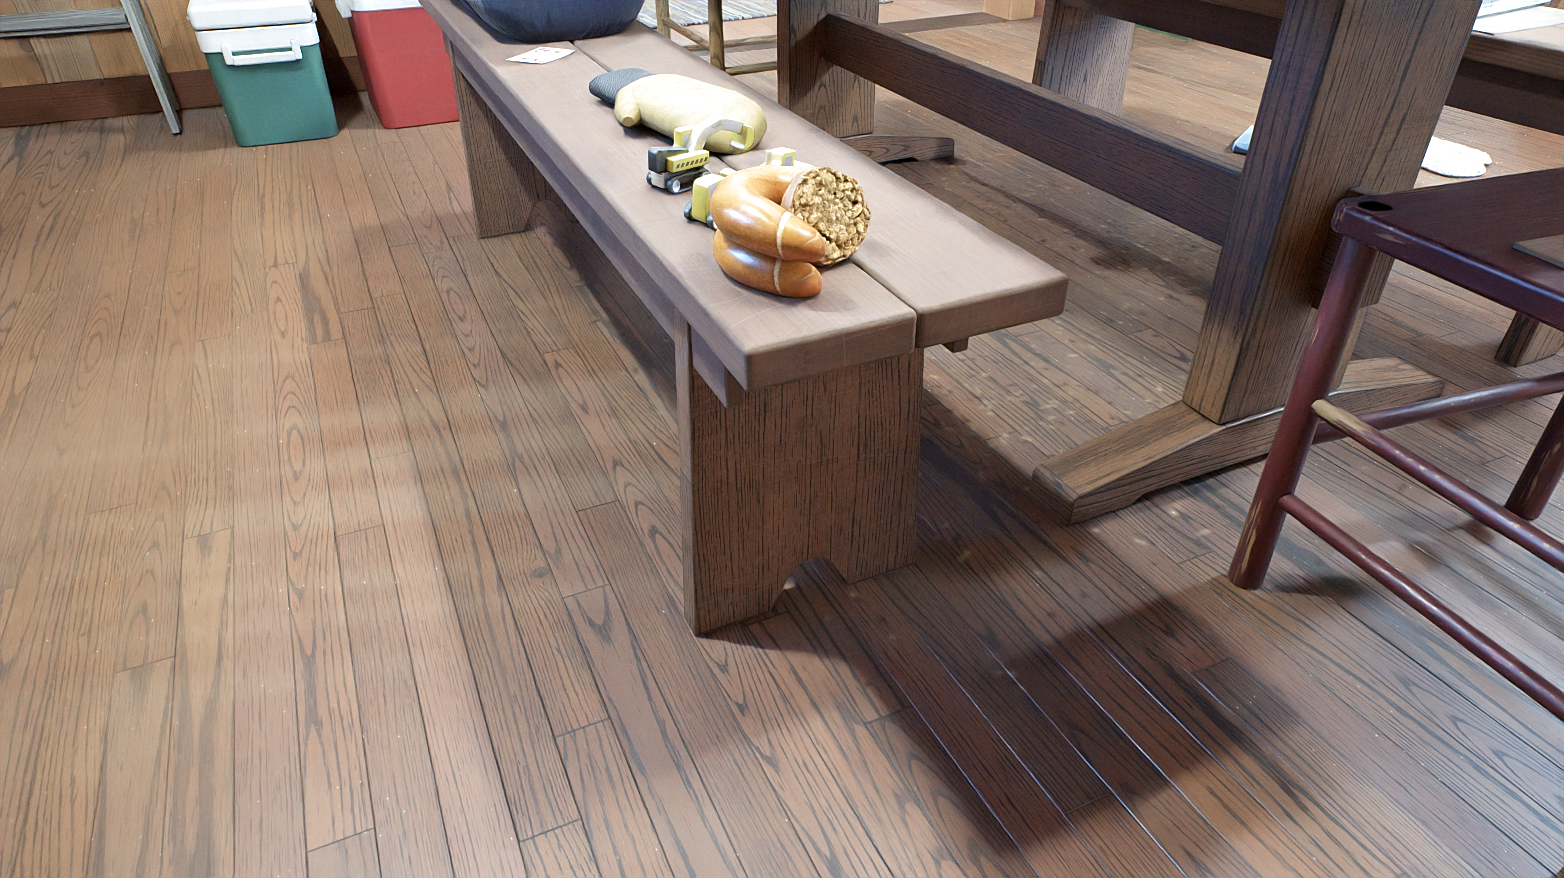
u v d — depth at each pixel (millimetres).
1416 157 1164
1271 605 1122
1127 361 1588
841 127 2283
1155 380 1538
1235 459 1320
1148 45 3421
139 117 2750
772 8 3983
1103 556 1193
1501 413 1454
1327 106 1056
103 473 1347
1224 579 1158
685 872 852
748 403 948
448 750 960
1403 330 1670
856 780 929
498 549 1210
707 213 874
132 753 961
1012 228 2058
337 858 866
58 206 2186
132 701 1015
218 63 2403
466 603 1131
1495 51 1477
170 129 2657
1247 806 904
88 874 857
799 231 722
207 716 998
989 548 1206
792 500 1040
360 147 2528
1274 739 966
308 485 1322
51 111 2691
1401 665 1046
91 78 2691
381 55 2547
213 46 2377
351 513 1271
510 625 1101
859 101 2268
